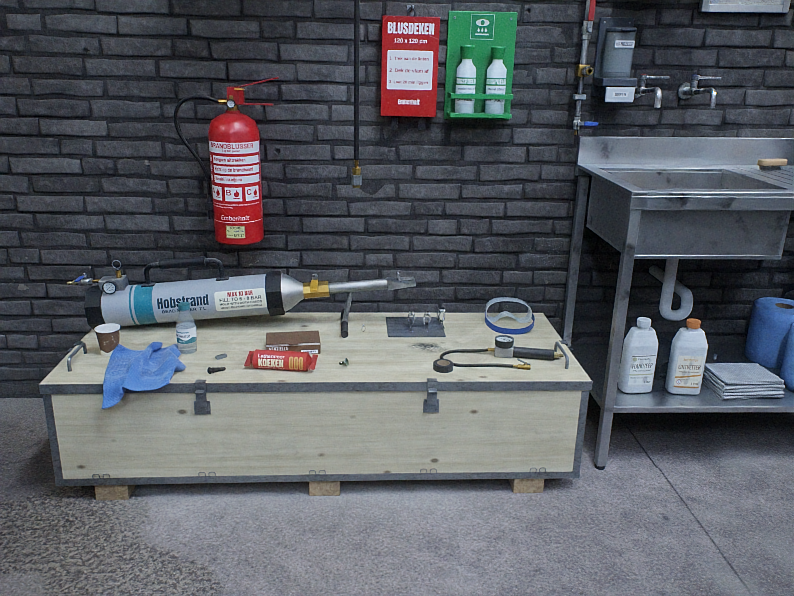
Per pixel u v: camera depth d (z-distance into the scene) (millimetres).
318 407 1976
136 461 1999
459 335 2290
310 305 2556
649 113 2399
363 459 2038
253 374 1985
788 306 2499
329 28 2255
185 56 2262
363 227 2472
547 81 2346
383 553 1847
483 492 2111
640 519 2009
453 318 2435
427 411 1994
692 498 2111
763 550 1901
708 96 2392
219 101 2199
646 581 1776
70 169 2354
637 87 2329
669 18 2304
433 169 2420
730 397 2223
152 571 1770
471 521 1980
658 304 2631
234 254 2477
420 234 2496
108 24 2217
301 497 2068
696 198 1964
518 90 2350
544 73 2337
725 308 2649
